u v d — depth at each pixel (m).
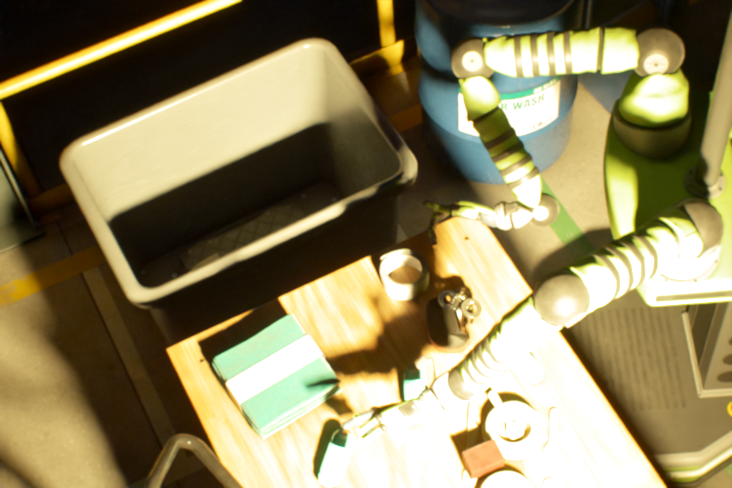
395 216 3.665
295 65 3.787
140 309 4.159
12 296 4.215
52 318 4.162
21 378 4.053
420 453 2.897
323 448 2.918
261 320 3.104
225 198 4.037
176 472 3.851
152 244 4.025
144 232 3.971
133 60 6.258
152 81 6.180
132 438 3.920
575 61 2.964
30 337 4.129
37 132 6.060
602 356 3.668
